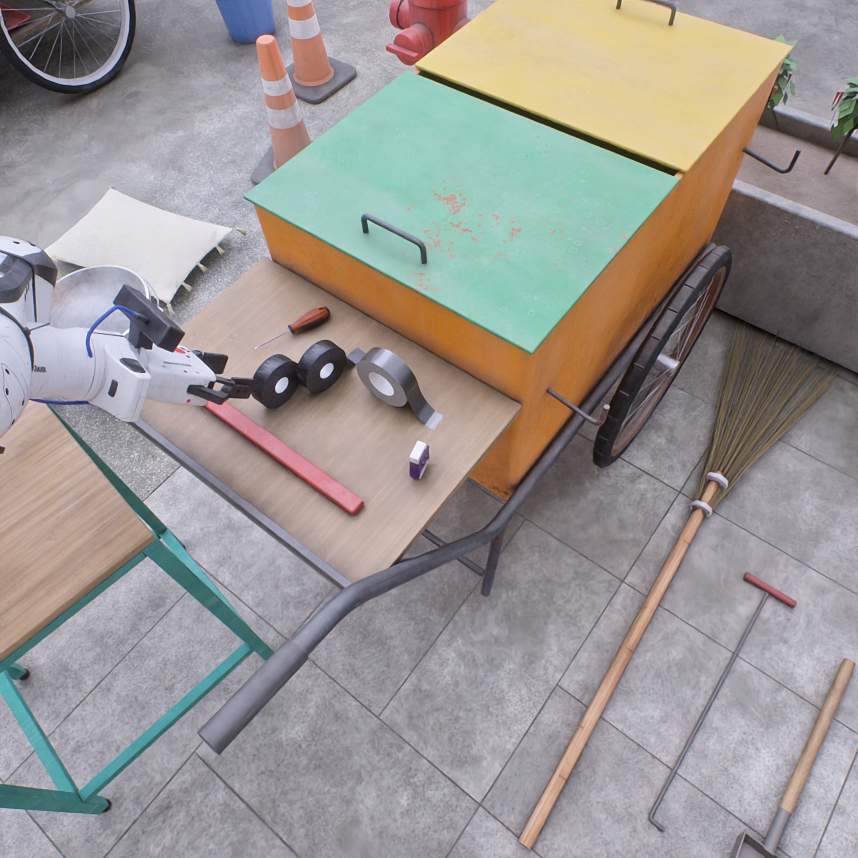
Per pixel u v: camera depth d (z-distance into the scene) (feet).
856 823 4.285
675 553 5.164
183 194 7.876
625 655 4.787
